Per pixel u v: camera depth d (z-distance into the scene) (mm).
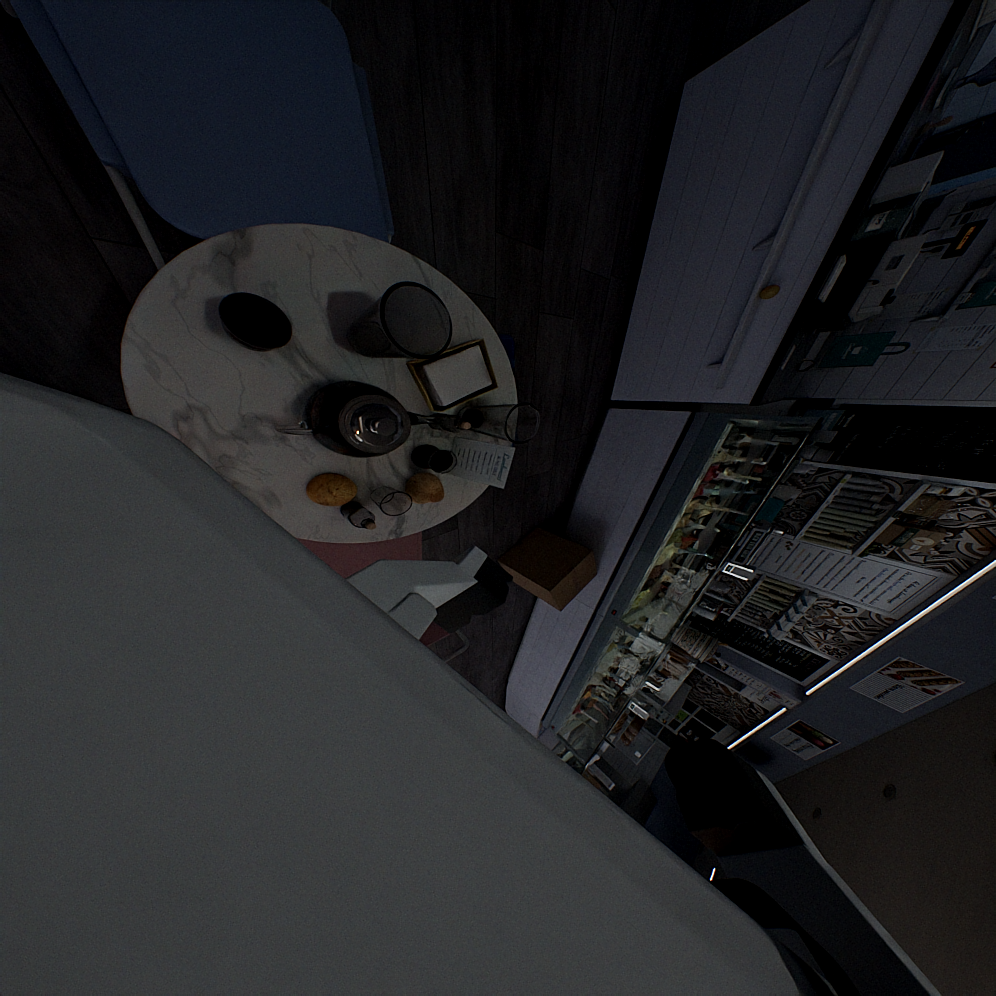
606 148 1295
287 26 417
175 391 326
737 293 1453
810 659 3892
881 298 1312
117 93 364
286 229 324
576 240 1412
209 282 306
